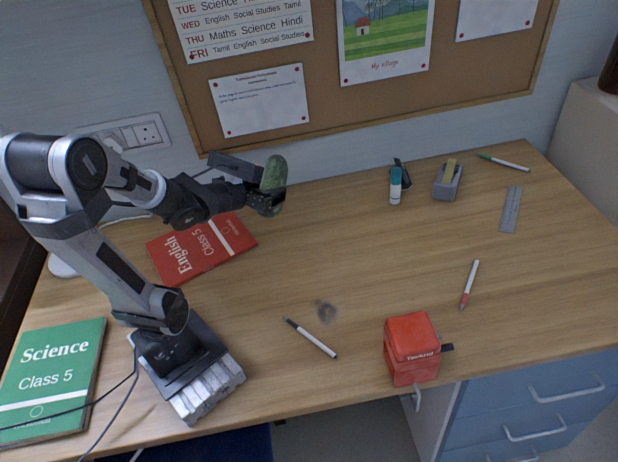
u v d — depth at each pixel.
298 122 0.965
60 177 0.415
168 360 0.688
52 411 0.714
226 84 0.876
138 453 0.914
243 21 0.796
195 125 0.935
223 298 0.866
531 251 0.852
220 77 0.867
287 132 0.984
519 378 0.774
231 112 0.922
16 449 0.698
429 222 0.945
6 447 0.694
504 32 0.892
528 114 1.071
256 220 1.022
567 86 1.030
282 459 1.333
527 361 0.697
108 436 0.694
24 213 0.471
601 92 0.956
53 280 0.965
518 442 1.080
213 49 0.823
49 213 0.443
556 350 0.701
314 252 0.924
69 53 0.801
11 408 0.728
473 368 0.698
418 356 0.619
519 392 0.826
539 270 0.817
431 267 0.855
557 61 0.978
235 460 0.889
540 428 1.023
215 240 0.974
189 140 0.971
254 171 0.711
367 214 0.988
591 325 0.725
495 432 0.987
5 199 1.004
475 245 0.881
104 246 0.498
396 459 1.292
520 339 0.723
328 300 0.830
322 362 0.739
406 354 0.612
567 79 1.016
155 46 0.816
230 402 0.709
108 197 0.469
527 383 0.798
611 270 0.797
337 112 0.968
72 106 0.873
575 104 1.009
